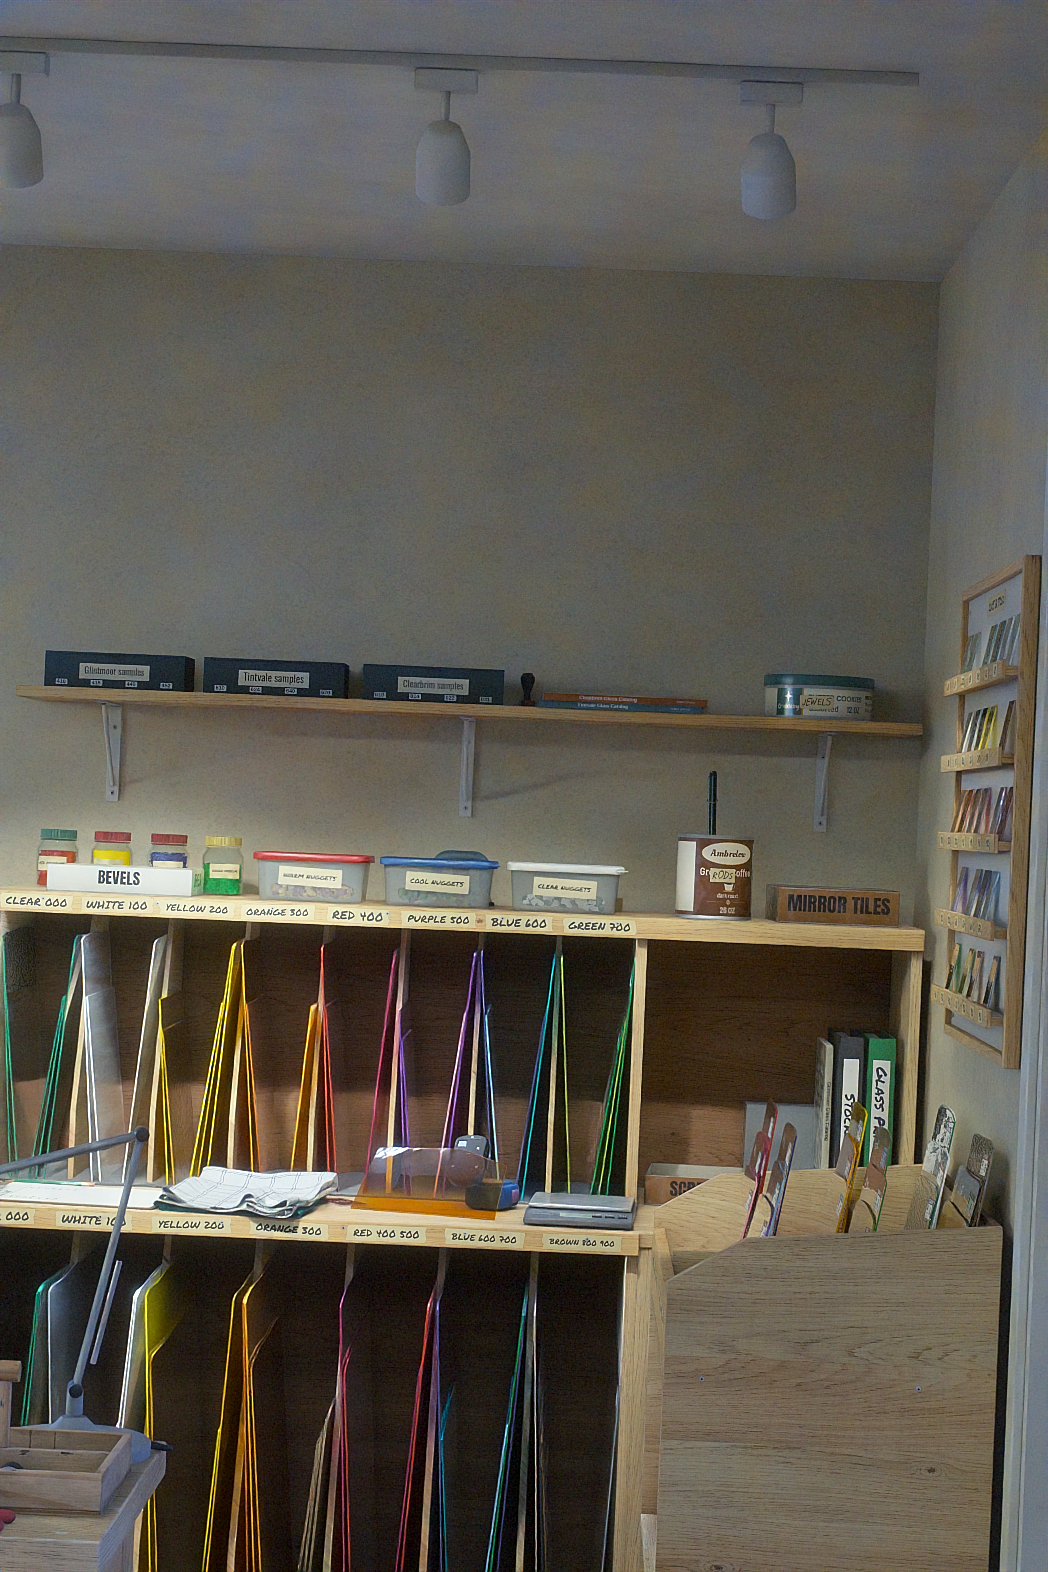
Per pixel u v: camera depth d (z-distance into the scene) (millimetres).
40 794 5644
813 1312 4158
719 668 5627
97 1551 3100
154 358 5648
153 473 5646
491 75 4201
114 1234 3510
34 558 5649
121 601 5645
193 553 5644
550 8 3839
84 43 4097
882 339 5628
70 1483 3201
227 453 5645
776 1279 4159
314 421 5643
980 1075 4607
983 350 4952
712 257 5481
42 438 5650
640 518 5632
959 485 5198
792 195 4102
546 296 5638
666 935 5245
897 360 5627
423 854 5632
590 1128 5591
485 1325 5591
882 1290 4157
